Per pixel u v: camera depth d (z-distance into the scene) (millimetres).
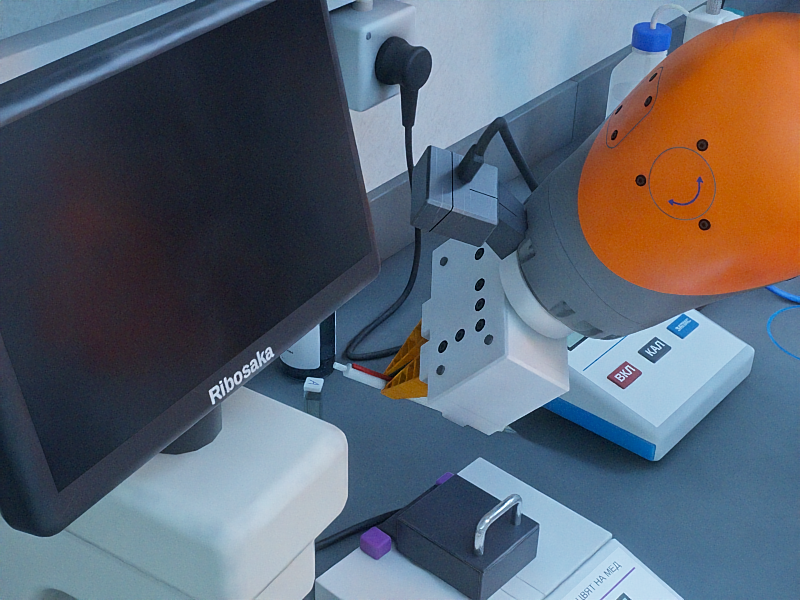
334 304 446
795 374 1064
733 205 575
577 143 1431
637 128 604
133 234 361
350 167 445
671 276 620
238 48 390
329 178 436
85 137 342
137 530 418
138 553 424
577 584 763
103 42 362
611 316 659
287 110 413
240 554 402
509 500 740
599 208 627
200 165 381
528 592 753
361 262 457
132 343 365
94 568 457
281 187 414
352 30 989
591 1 1381
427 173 652
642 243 614
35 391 337
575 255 645
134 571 443
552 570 769
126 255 359
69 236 341
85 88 341
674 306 646
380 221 1172
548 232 656
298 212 423
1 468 341
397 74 1007
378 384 800
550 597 752
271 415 447
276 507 413
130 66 354
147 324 369
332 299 445
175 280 377
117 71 350
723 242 589
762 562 875
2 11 773
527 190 1332
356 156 449
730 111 565
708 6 1055
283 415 447
